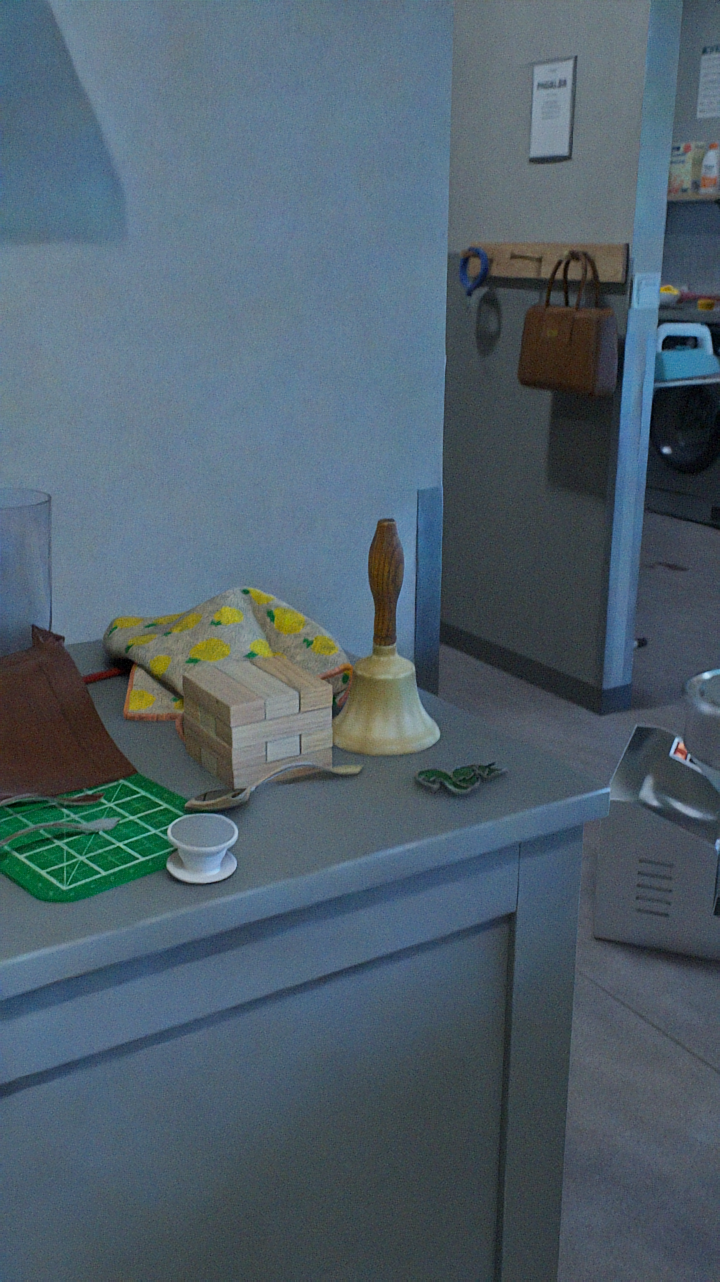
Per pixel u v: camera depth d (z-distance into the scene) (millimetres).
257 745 837
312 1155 819
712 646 4031
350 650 1301
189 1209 777
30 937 666
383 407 1245
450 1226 907
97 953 671
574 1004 2174
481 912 830
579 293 3103
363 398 1230
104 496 1119
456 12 3509
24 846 757
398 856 764
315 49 1113
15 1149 701
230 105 1086
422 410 1270
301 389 1193
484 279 3463
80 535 1117
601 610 3385
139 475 1131
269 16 1084
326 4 1108
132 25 1028
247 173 1110
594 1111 1914
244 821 795
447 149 1207
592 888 2554
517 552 3653
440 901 808
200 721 865
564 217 3271
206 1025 747
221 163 1095
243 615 1005
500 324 3556
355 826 789
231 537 1195
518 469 3590
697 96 6017
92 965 672
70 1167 723
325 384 1205
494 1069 888
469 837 790
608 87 3073
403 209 1199
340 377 1211
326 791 838
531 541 3591
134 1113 736
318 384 1201
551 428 3442
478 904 827
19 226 1022
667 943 2325
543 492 3513
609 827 2299
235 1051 763
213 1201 785
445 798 828
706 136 6008
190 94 1066
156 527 1153
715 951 2296
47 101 1009
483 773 854
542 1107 914
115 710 977
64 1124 713
